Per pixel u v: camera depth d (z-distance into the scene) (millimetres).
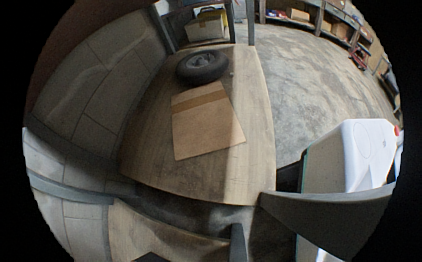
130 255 182
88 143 260
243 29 1208
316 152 176
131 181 471
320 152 161
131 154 378
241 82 432
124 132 447
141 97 541
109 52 279
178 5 618
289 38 966
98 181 284
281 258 224
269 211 162
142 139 398
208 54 439
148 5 322
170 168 328
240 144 324
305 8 835
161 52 628
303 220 63
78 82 186
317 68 652
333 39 1090
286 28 1201
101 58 253
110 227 242
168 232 237
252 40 541
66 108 158
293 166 271
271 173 271
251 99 386
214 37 715
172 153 349
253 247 291
